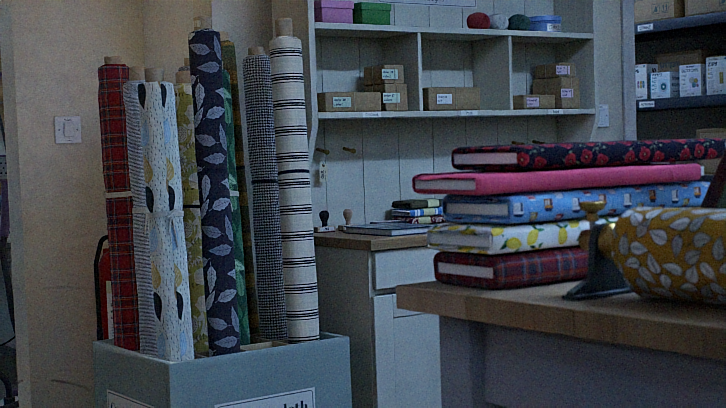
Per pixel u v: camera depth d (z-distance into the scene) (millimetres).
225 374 2899
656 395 1591
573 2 4054
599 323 1563
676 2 5591
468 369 1871
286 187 3129
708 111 5983
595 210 1721
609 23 4436
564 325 1618
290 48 3126
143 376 2931
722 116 5914
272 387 2980
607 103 4440
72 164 3693
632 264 1620
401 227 3267
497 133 3990
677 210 1583
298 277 3123
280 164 3139
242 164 3390
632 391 1625
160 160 2887
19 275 3653
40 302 3642
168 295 2892
